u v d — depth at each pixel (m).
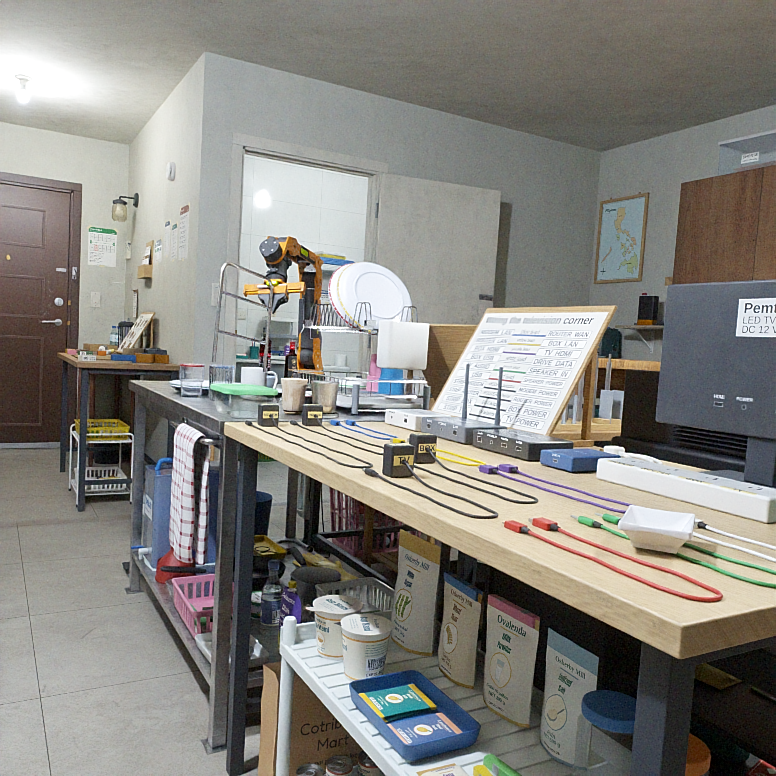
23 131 5.319
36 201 5.406
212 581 2.209
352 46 3.518
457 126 4.480
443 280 4.379
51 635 2.270
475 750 1.049
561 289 5.030
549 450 1.234
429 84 3.969
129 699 1.908
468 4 3.016
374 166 4.213
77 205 5.535
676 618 0.546
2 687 1.931
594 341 1.466
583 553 0.695
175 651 2.209
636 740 0.606
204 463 1.700
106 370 3.787
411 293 4.310
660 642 0.551
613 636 1.555
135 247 5.377
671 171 4.557
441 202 4.325
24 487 4.260
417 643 1.360
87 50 3.774
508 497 0.956
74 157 5.503
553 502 0.941
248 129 3.839
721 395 1.157
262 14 3.226
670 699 0.580
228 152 3.799
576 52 3.431
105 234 5.664
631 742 1.593
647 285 4.710
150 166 4.913
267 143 3.885
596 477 1.153
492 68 3.689
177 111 4.219
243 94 3.808
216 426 1.628
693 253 3.746
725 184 3.588
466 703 1.186
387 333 1.850
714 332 1.170
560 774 1.002
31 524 3.495
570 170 4.965
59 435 5.642
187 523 1.694
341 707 1.149
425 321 4.361
